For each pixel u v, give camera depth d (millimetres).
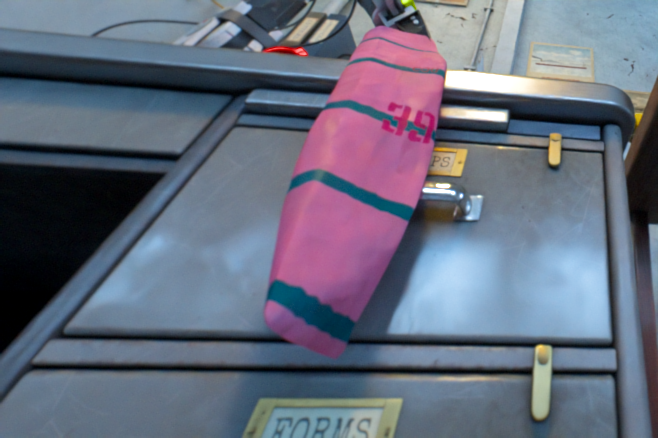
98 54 350
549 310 273
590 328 269
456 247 296
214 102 364
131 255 262
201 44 513
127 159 320
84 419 205
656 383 546
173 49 367
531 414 229
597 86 412
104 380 216
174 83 366
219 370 238
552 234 314
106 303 241
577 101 394
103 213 404
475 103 391
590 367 253
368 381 232
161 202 291
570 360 254
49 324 231
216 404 216
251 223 287
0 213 402
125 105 348
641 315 604
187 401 215
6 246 464
